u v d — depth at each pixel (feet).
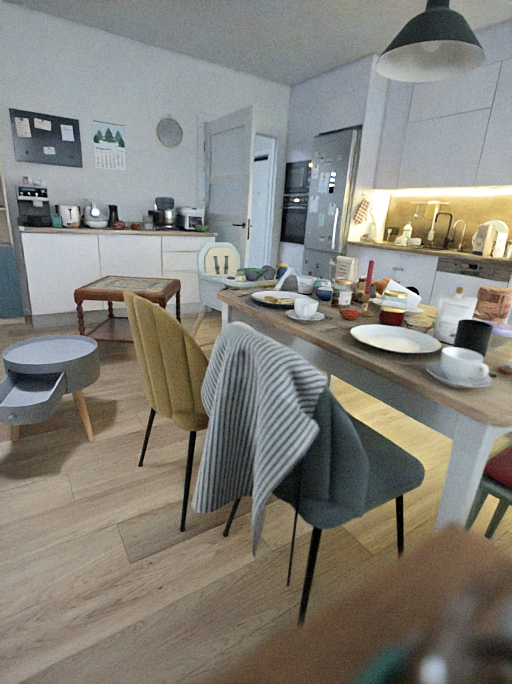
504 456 3.538
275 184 15.852
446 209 12.099
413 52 4.144
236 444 3.062
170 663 3.091
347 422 2.563
